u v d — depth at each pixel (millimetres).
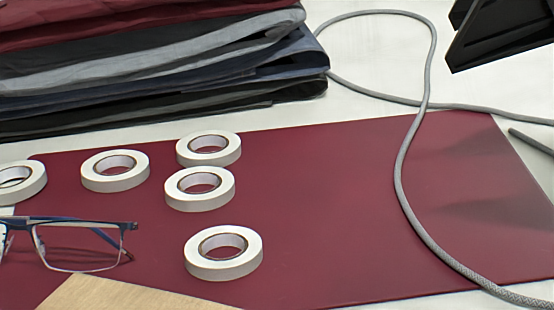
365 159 725
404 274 594
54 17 749
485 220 646
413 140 750
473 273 585
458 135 755
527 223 641
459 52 599
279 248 623
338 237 632
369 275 594
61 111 808
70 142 768
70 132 781
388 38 945
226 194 672
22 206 678
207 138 748
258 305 571
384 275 594
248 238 619
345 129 769
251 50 799
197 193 671
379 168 712
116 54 791
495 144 740
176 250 624
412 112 799
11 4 836
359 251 617
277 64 891
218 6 801
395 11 1001
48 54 803
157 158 735
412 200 671
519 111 795
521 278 587
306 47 818
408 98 823
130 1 768
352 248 621
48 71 768
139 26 779
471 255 610
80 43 825
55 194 691
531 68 872
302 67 826
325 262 608
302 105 816
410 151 734
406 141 738
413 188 685
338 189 687
